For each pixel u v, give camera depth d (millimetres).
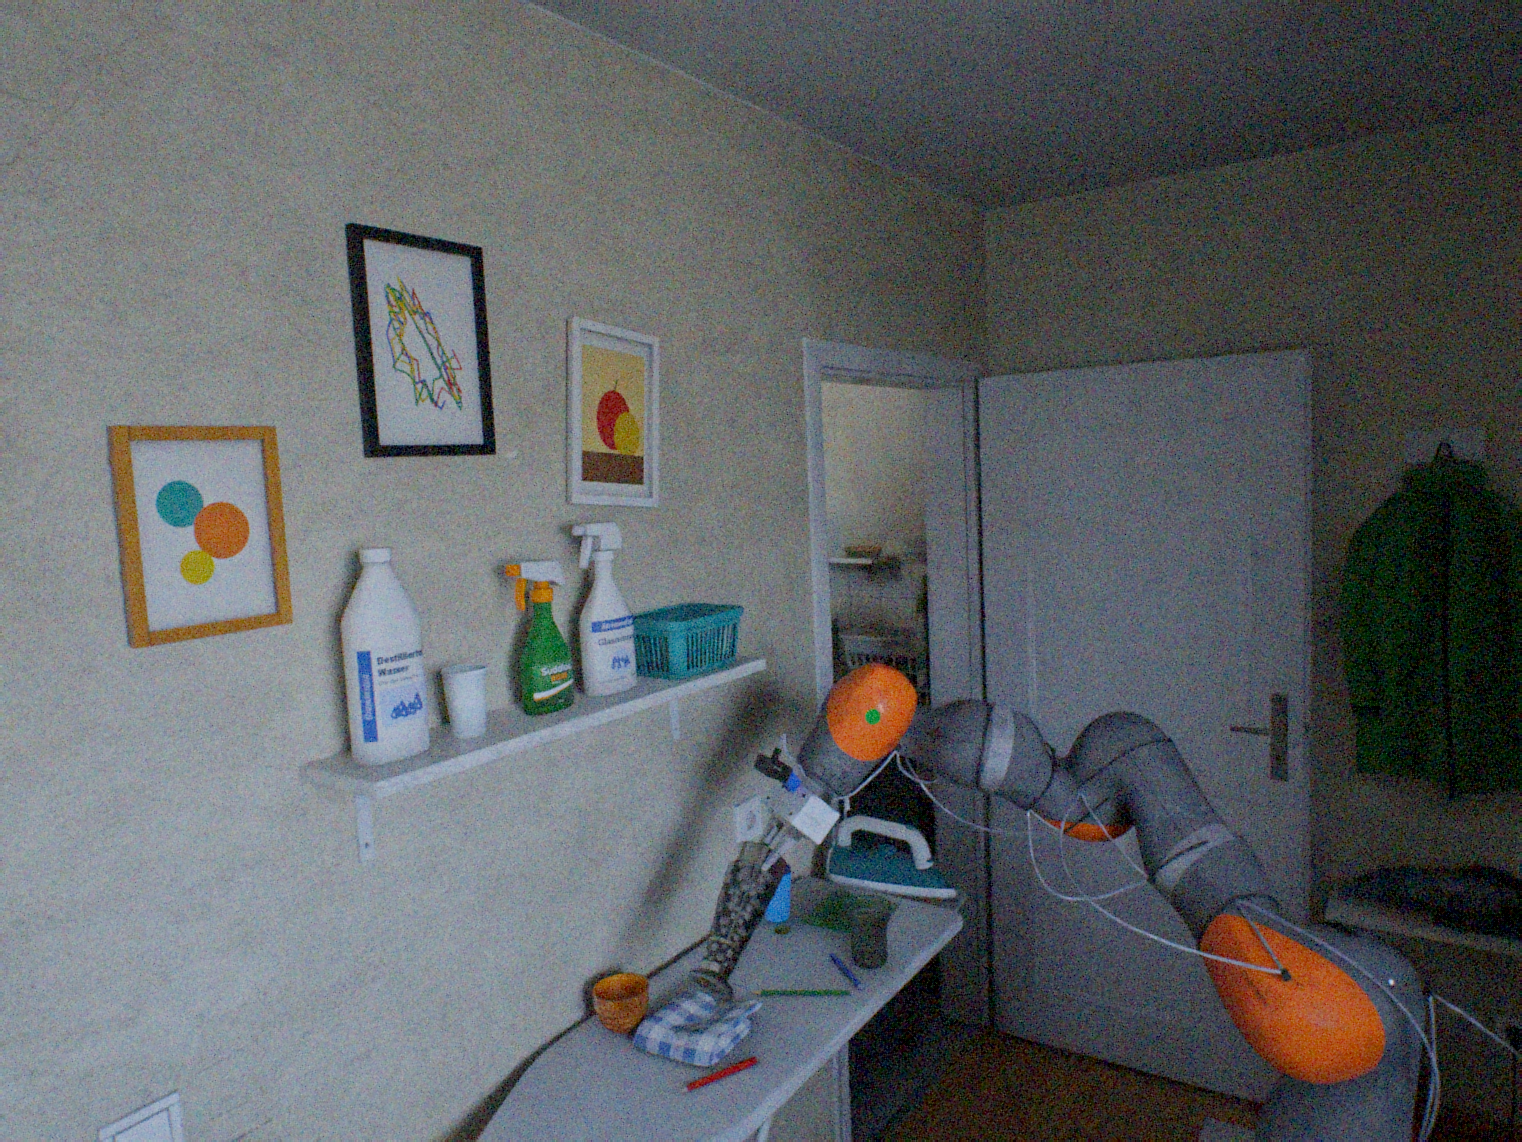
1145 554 2701
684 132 1857
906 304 2601
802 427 2203
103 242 1070
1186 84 2028
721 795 1984
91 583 1066
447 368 1422
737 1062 1504
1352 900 2549
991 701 2982
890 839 2795
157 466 1108
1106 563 2759
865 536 3979
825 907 1985
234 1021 1199
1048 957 2969
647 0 1559
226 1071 1192
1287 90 2089
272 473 1205
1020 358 2994
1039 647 2886
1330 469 2564
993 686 2974
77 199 1050
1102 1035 2905
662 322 1815
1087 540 2780
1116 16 1694
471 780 1481
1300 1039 1158
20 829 1017
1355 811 2612
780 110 2070
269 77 1215
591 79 1659
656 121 1793
